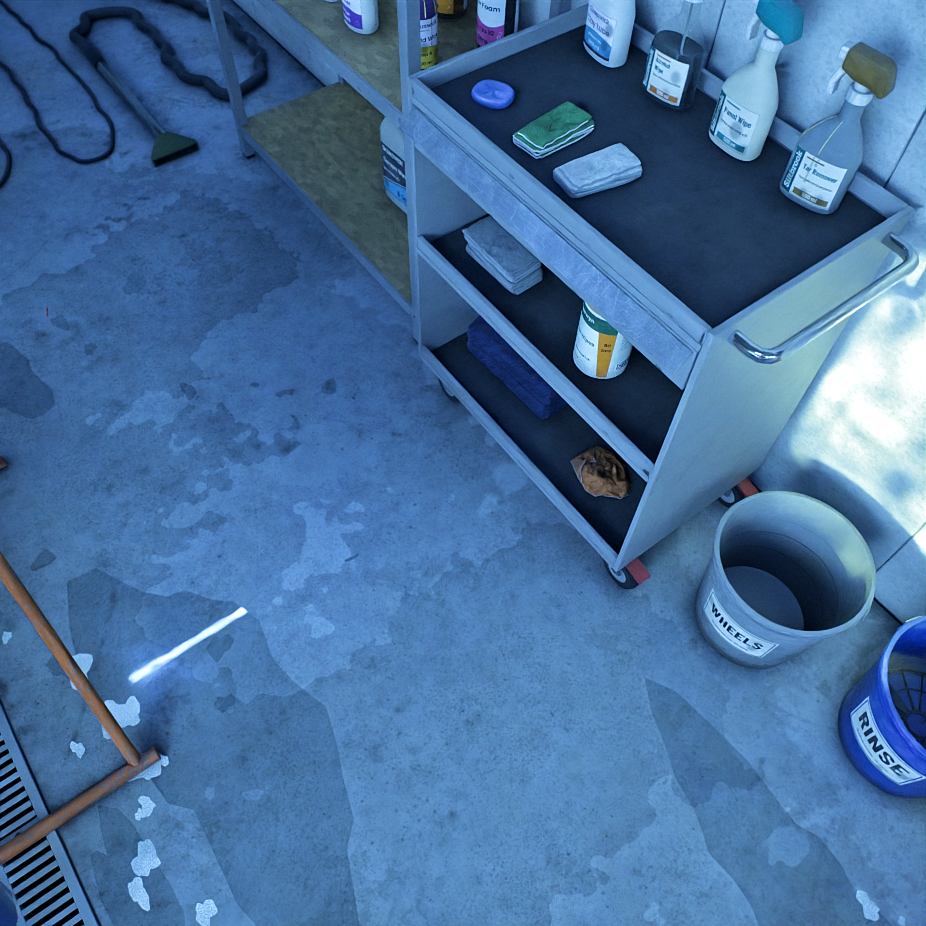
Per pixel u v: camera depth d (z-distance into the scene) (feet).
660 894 4.922
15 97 9.021
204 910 4.823
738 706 5.544
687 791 5.244
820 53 4.206
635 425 4.839
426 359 6.519
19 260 7.671
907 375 4.771
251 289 7.525
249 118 8.255
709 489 5.588
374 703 5.509
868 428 5.220
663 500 5.034
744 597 5.950
